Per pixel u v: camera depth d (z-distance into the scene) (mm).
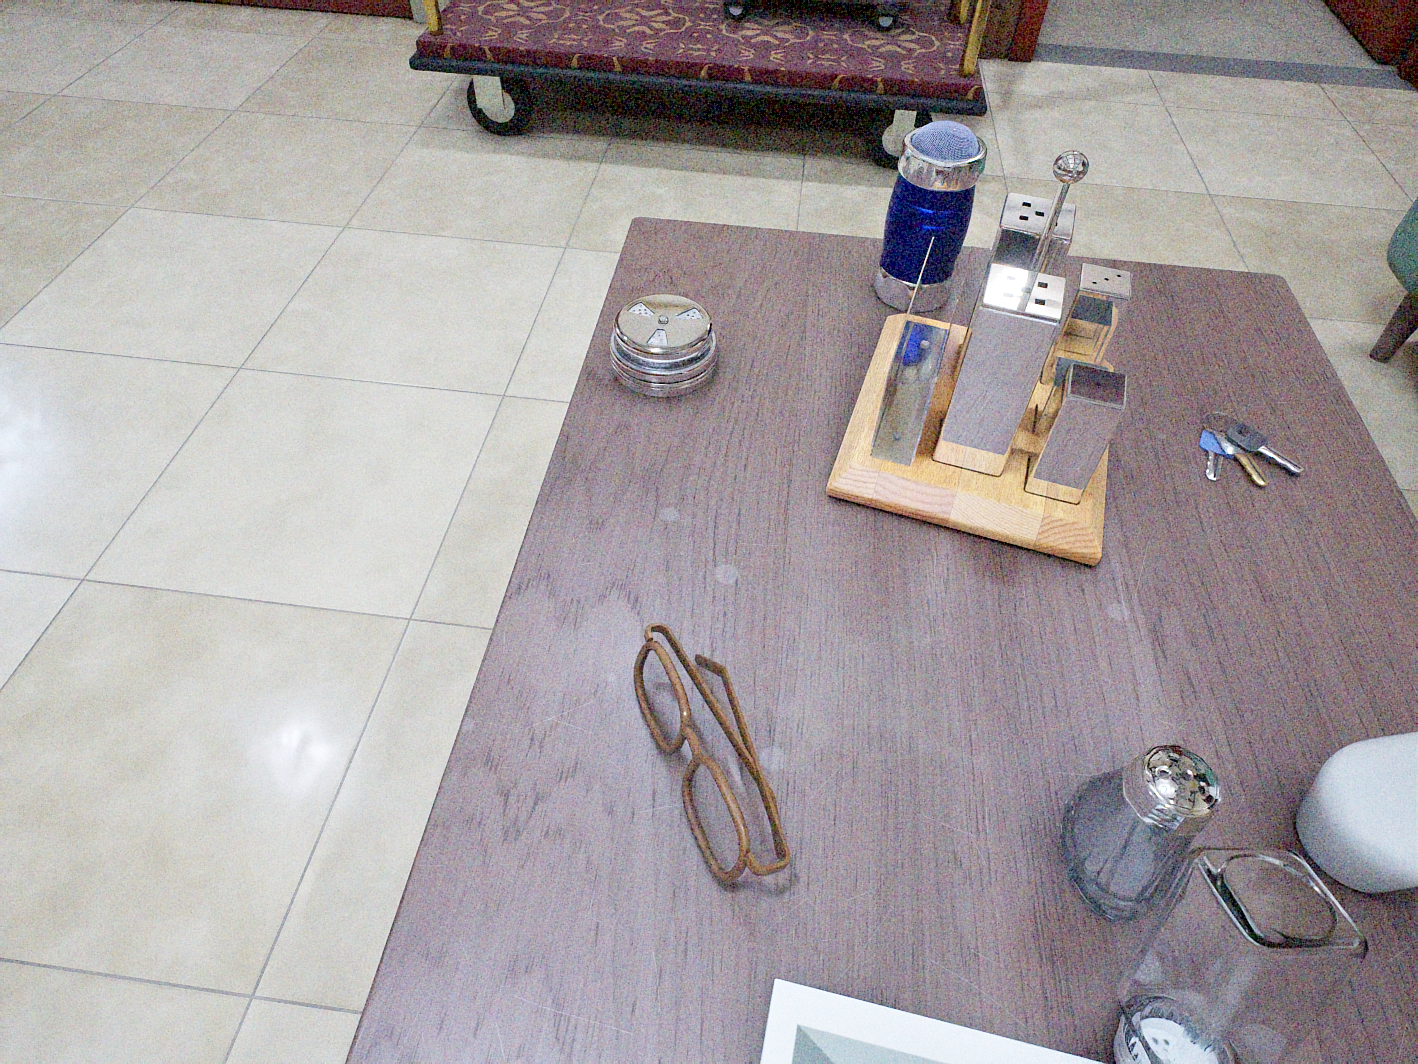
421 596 1045
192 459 1183
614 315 670
